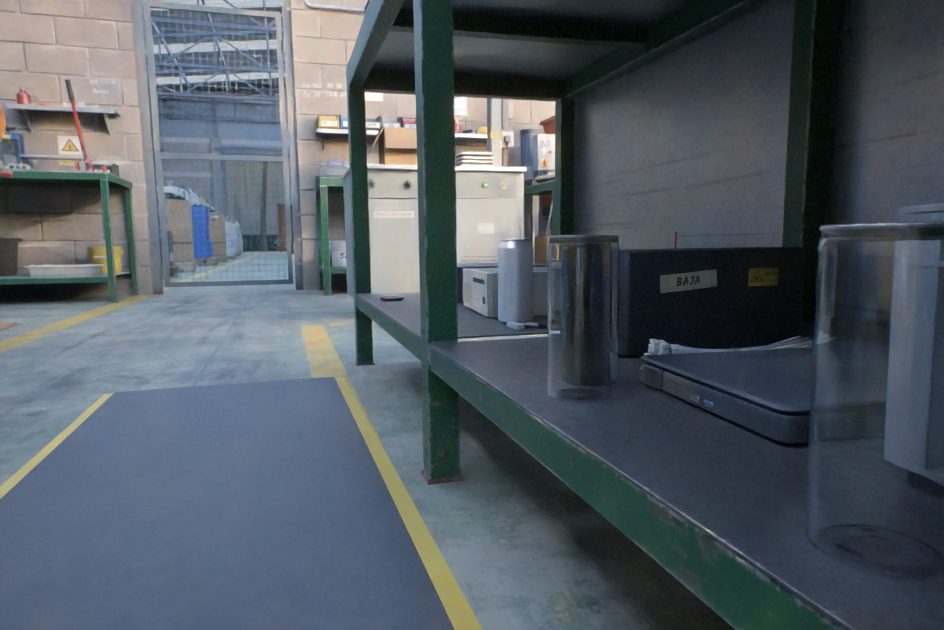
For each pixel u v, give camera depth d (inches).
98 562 30.79
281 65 210.04
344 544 32.03
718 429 21.12
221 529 33.93
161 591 28.09
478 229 134.70
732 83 56.27
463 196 133.17
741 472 17.23
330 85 213.04
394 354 88.82
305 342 100.70
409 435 51.27
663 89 66.19
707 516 14.52
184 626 25.51
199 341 103.43
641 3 58.47
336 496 38.00
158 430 52.34
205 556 31.05
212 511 36.29
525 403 24.75
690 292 34.70
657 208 68.02
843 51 45.42
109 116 197.35
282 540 32.56
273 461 44.39
